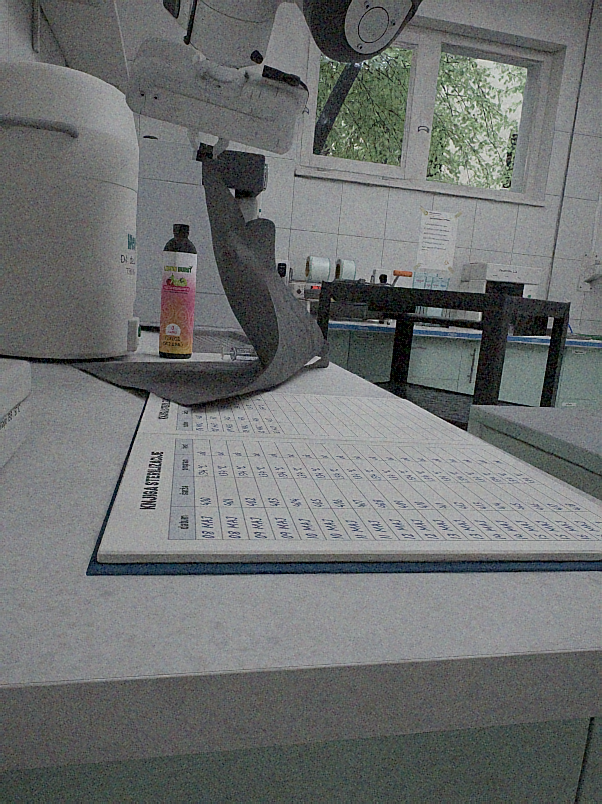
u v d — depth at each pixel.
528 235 3.311
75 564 0.263
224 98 0.694
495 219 3.251
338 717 0.212
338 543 0.289
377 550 0.285
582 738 0.252
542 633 0.240
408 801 0.238
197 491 0.344
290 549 0.278
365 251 3.130
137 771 0.210
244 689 0.201
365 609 0.246
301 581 0.265
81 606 0.231
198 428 0.490
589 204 3.354
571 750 0.252
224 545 0.276
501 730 0.242
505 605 0.260
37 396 0.597
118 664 0.198
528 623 0.246
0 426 0.351
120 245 0.838
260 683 0.202
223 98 0.695
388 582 0.271
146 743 0.197
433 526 0.321
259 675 0.202
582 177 3.314
